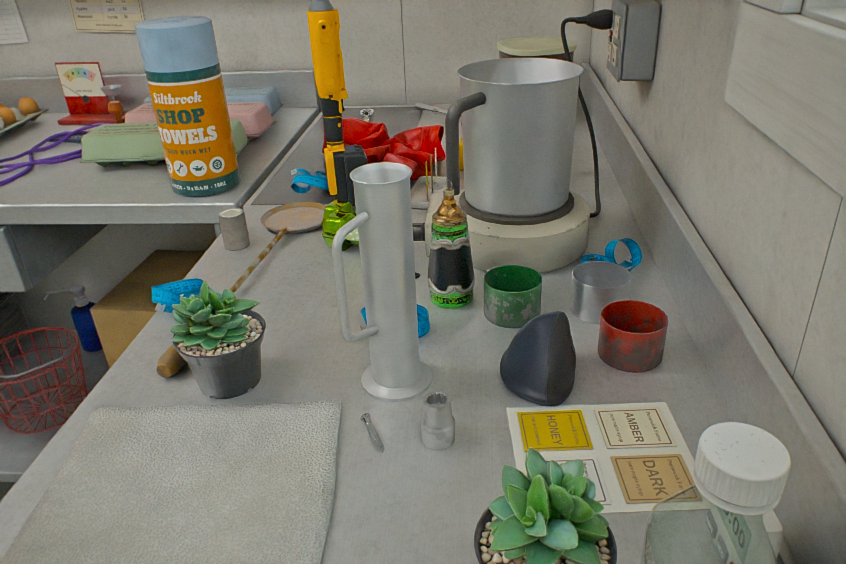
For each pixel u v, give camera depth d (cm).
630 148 103.4
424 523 52.1
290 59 163.8
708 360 66.6
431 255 78.2
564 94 79.4
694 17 78.0
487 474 56.4
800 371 51.3
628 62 96.1
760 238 59.0
